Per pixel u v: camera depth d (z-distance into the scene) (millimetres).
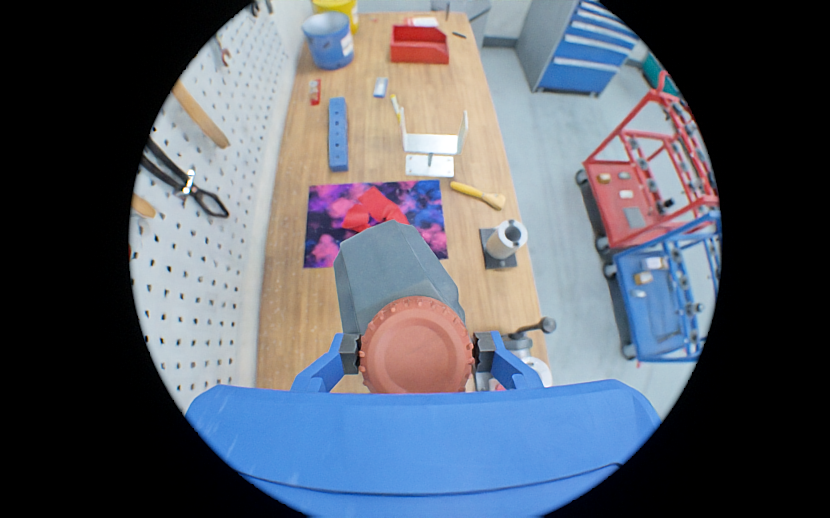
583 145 2039
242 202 575
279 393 101
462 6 1472
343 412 94
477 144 850
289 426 87
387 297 175
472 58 1000
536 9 1890
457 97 917
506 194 794
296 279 673
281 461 75
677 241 1193
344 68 942
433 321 139
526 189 1858
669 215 1118
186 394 343
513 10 2036
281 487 68
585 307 1598
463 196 783
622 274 1457
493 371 141
